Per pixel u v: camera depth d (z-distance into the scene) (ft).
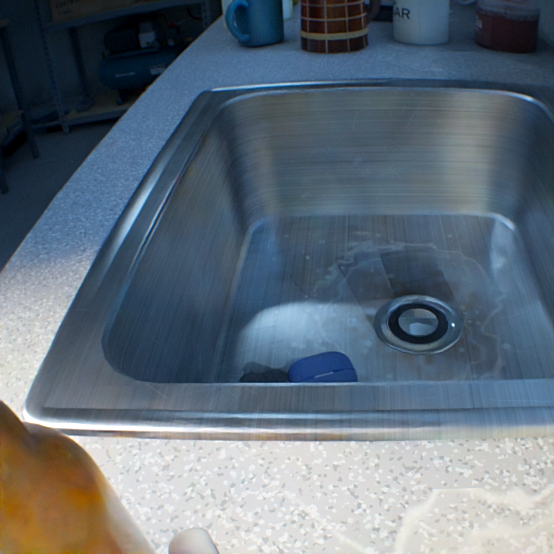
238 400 0.989
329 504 0.850
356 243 2.283
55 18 8.049
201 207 1.786
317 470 0.894
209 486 0.875
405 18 2.494
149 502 0.854
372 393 0.992
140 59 9.015
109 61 9.030
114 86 9.356
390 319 1.959
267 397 0.992
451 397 0.980
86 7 7.975
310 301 2.039
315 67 2.319
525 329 1.910
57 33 9.350
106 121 9.948
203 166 1.809
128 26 8.721
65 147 9.226
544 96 2.033
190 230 1.678
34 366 1.072
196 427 0.942
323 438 0.932
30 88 10.191
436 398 0.979
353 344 1.882
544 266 2.013
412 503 0.847
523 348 1.847
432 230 2.338
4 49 7.392
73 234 1.421
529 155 2.133
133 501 0.854
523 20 2.380
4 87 9.495
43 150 9.277
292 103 2.115
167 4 8.026
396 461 0.902
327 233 2.340
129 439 0.941
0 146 9.037
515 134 2.146
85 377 1.036
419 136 2.205
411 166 2.297
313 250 2.258
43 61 9.771
